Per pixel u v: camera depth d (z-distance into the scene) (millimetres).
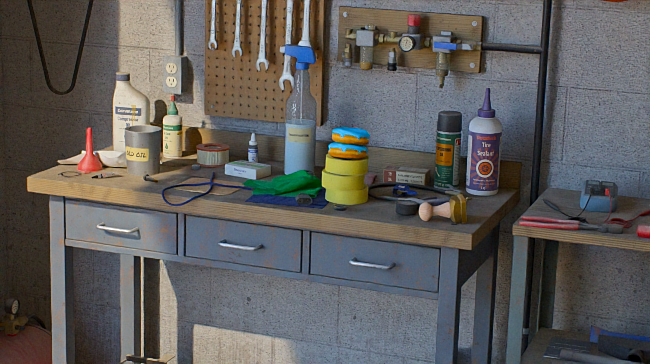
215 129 3758
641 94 3335
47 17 3912
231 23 3675
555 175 3459
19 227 4106
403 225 3080
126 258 3864
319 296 3781
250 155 3639
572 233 2991
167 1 3759
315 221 3159
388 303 3708
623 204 3254
